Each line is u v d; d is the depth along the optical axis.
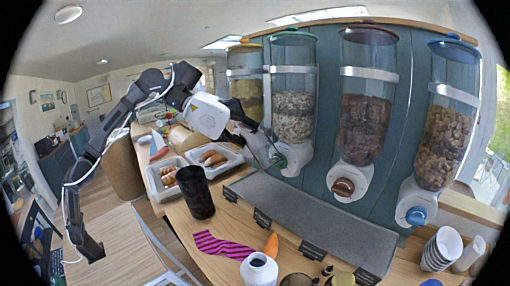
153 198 0.609
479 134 0.448
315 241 0.424
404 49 0.233
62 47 0.689
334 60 0.390
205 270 0.340
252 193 0.669
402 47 0.235
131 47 2.267
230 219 0.539
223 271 0.343
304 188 0.645
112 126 0.261
